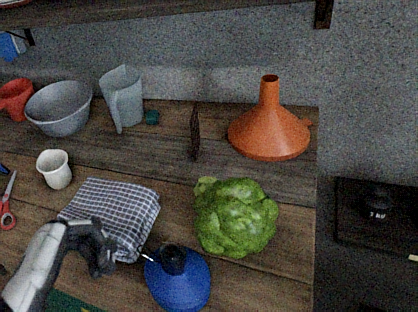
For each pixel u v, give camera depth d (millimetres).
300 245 582
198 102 955
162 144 873
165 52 920
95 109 1091
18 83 1214
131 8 619
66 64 1131
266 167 722
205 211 568
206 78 909
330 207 975
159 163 827
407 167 797
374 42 675
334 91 771
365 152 824
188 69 919
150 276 573
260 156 733
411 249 718
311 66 761
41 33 1098
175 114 947
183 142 855
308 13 699
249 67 833
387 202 751
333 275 1142
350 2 653
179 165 802
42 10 778
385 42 666
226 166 757
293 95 823
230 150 788
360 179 875
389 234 753
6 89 1209
